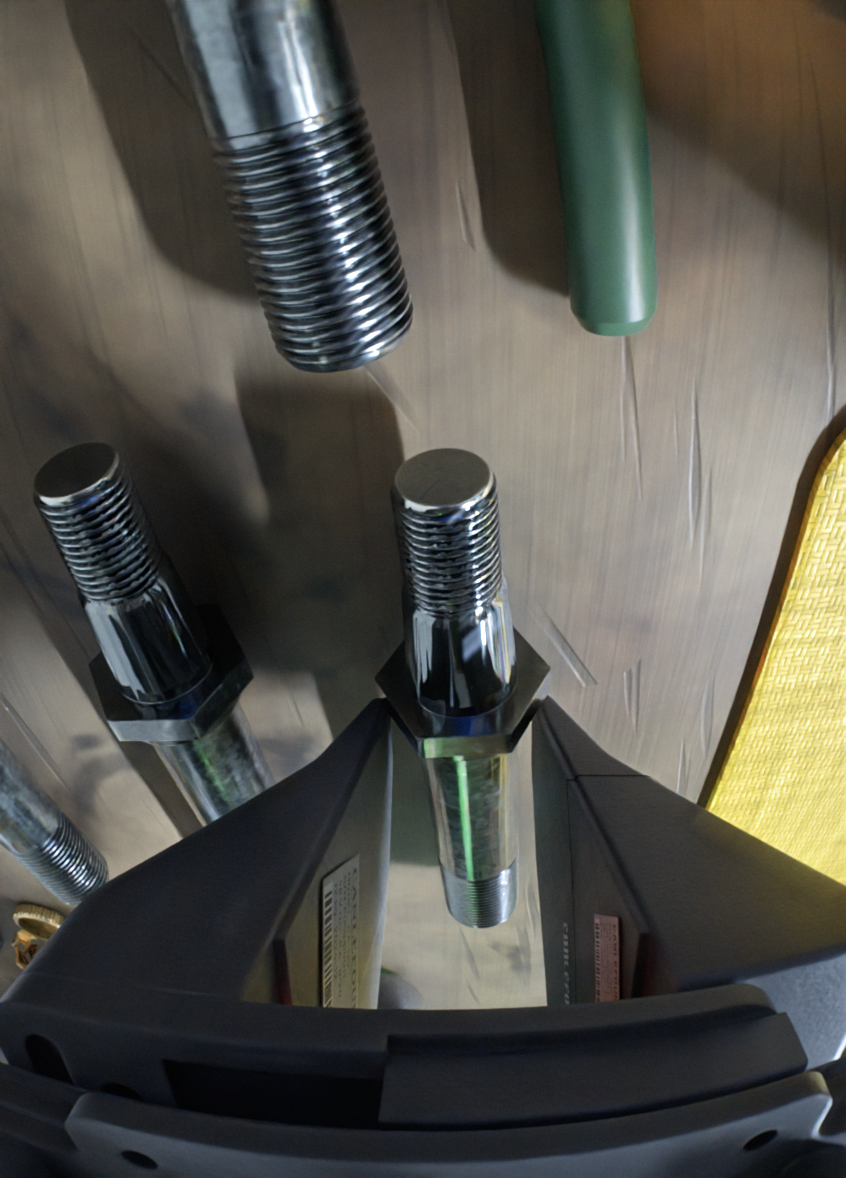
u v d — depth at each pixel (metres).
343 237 0.078
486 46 0.077
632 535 0.118
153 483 0.115
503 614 0.108
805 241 0.088
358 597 0.127
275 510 0.118
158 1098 0.051
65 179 0.087
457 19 0.075
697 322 0.097
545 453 0.110
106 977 0.056
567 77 0.071
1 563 0.126
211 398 0.106
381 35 0.077
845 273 0.090
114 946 0.061
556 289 0.095
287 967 0.064
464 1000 0.236
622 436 0.108
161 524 0.120
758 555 0.120
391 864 0.179
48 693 0.146
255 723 0.148
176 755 0.125
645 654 0.134
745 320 0.096
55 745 0.156
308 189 0.073
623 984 0.065
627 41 0.068
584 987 0.082
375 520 0.118
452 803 0.132
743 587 0.124
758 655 0.133
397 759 0.153
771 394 0.102
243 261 0.094
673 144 0.083
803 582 0.120
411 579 0.103
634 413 0.105
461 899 0.158
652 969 0.060
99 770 0.161
